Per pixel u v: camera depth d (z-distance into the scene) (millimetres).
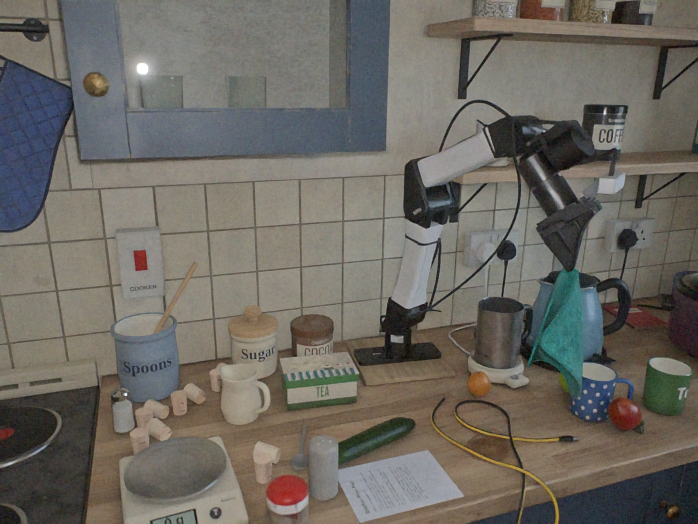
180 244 1234
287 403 1133
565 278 988
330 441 888
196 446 947
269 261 1314
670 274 1765
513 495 922
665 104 1575
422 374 1264
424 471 965
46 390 1191
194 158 1199
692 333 1346
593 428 1092
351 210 1344
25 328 1177
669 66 1542
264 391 1061
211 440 965
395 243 1410
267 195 1267
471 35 1217
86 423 1093
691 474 1134
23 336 1180
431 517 875
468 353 1374
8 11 1011
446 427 1090
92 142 853
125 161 1155
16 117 997
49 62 1054
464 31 1135
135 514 814
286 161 1266
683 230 1731
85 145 851
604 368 1140
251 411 1083
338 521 855
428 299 1492
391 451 1018
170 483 860
